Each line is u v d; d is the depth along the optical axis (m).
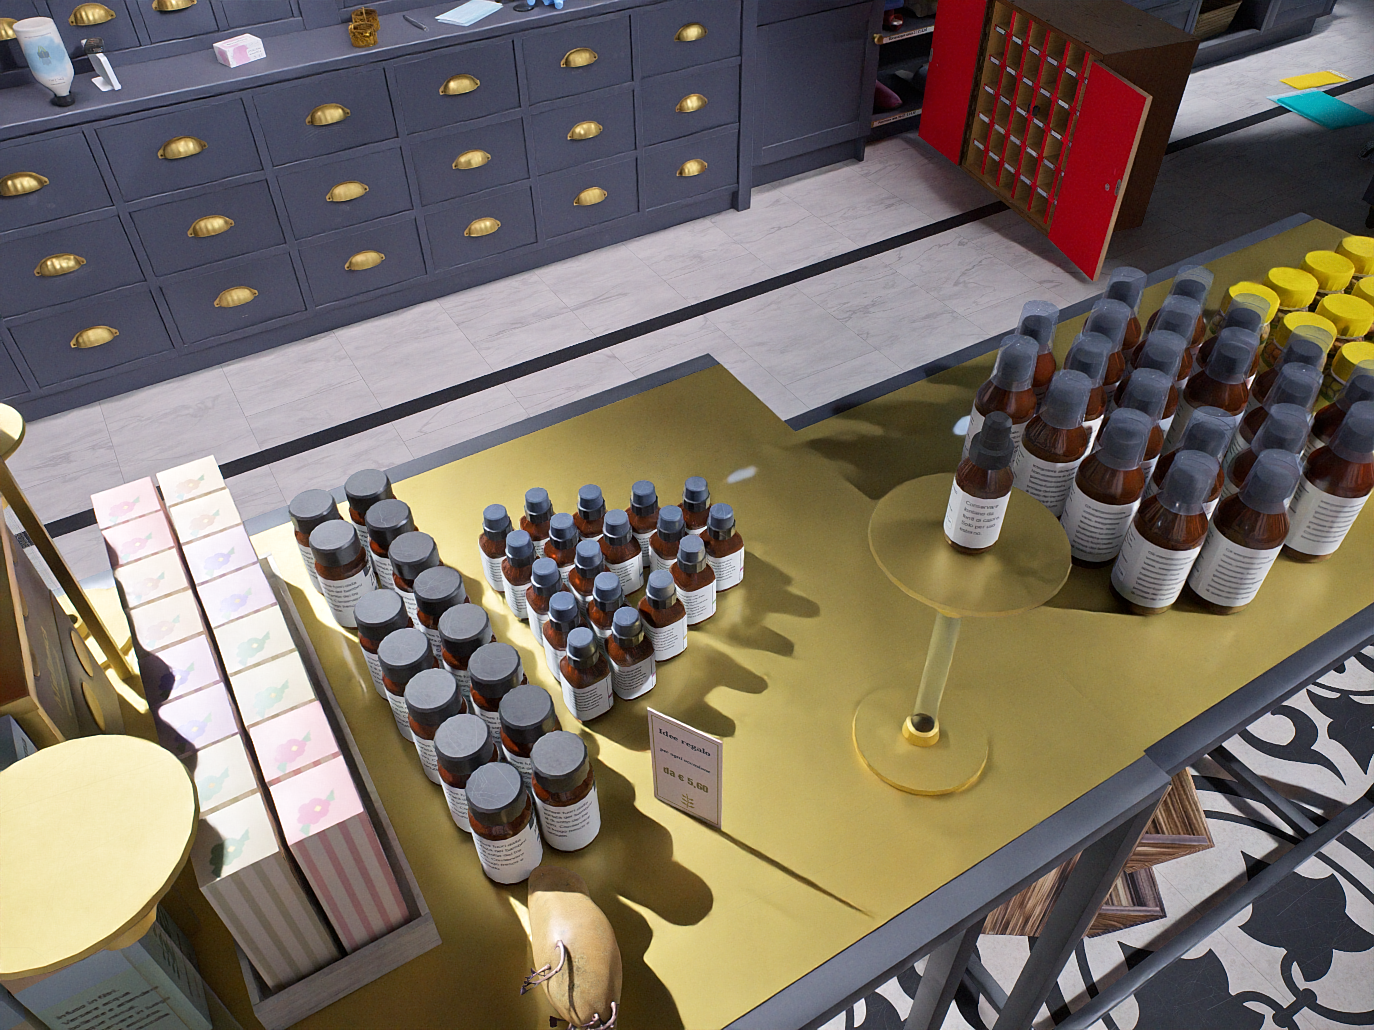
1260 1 4.485
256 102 2.605
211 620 0.674
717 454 1.033
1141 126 2.889
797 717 0.804
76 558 2.429
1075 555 1.054
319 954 0.634
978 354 1.338
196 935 0.684
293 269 2.914
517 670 0.723
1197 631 1.001
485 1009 0.648
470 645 0.746
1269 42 4.698
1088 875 0.856
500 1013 0.646
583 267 3.361
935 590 0.609
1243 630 1.001
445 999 0.652
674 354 3.001
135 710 0.816
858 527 0.956
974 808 0.745
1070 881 0.882
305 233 2.870
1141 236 3.466
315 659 0.806
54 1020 0.560
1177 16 4.199
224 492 0.764
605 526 0.851
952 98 3.738
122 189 2.563
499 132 2.992
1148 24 3.189
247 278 2.859
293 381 2.926
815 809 0.746
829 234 3.499
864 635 0.863
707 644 0.858
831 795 0.754
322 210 2.856
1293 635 0.996
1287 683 0.955
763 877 0.709
